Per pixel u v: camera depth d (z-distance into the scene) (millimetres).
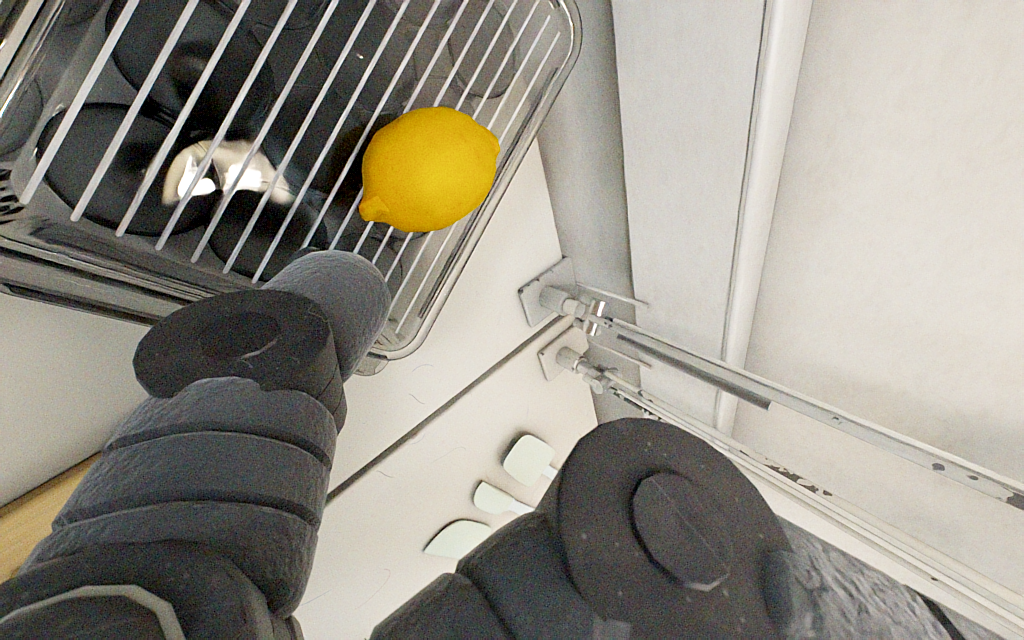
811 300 269
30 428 177
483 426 394
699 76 206
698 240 267
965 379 226
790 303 283
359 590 359
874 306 241
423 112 140
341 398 68
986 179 175
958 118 171
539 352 407
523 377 409
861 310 248
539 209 338
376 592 376
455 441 374
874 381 268
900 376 253
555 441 503
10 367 166
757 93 190
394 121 141
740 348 317
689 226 266
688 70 209
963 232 191
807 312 277
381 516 344
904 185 197
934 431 257
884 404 273
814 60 196
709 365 244
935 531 301
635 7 211
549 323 418
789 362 313
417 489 362
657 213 280
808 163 224
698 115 218
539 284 362
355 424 292
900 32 169
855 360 270
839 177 216
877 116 190
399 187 135
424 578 420
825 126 208
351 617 365
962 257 196
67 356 177
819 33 189
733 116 205
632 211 297
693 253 276
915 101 178
